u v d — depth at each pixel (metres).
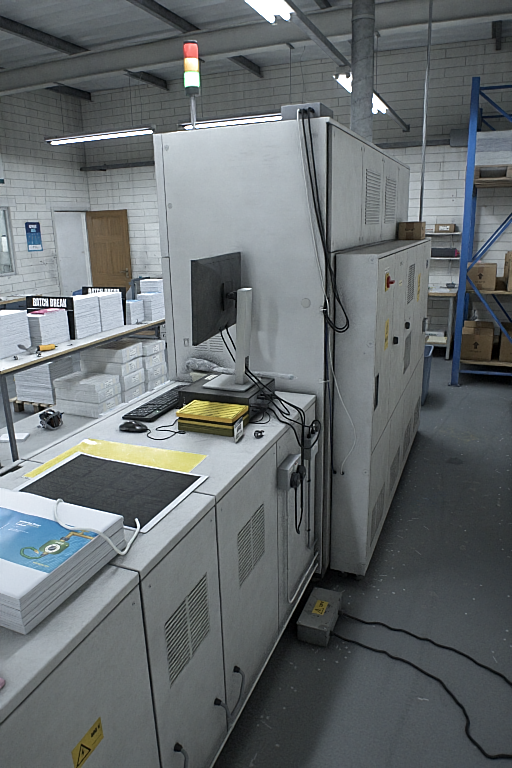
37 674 0.911
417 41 6.398
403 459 3.699
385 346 2.561
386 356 2.618
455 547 2.956
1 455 3.820
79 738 1.032
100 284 9.261
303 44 5.224
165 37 5.639
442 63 6.541
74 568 1.113
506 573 2.720
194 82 2.331
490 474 3.787
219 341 2.479
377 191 2.973
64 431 4.247
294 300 2.284
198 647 1.500
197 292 1.872
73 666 1.000
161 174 2.359
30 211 7.891
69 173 8.544
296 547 2.300
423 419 4.868
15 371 3.510
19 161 7.605
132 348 4.821
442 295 6.643
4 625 1.018
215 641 1.600
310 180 2.106
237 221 2.285
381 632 2.357
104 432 1.991
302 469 2.029
